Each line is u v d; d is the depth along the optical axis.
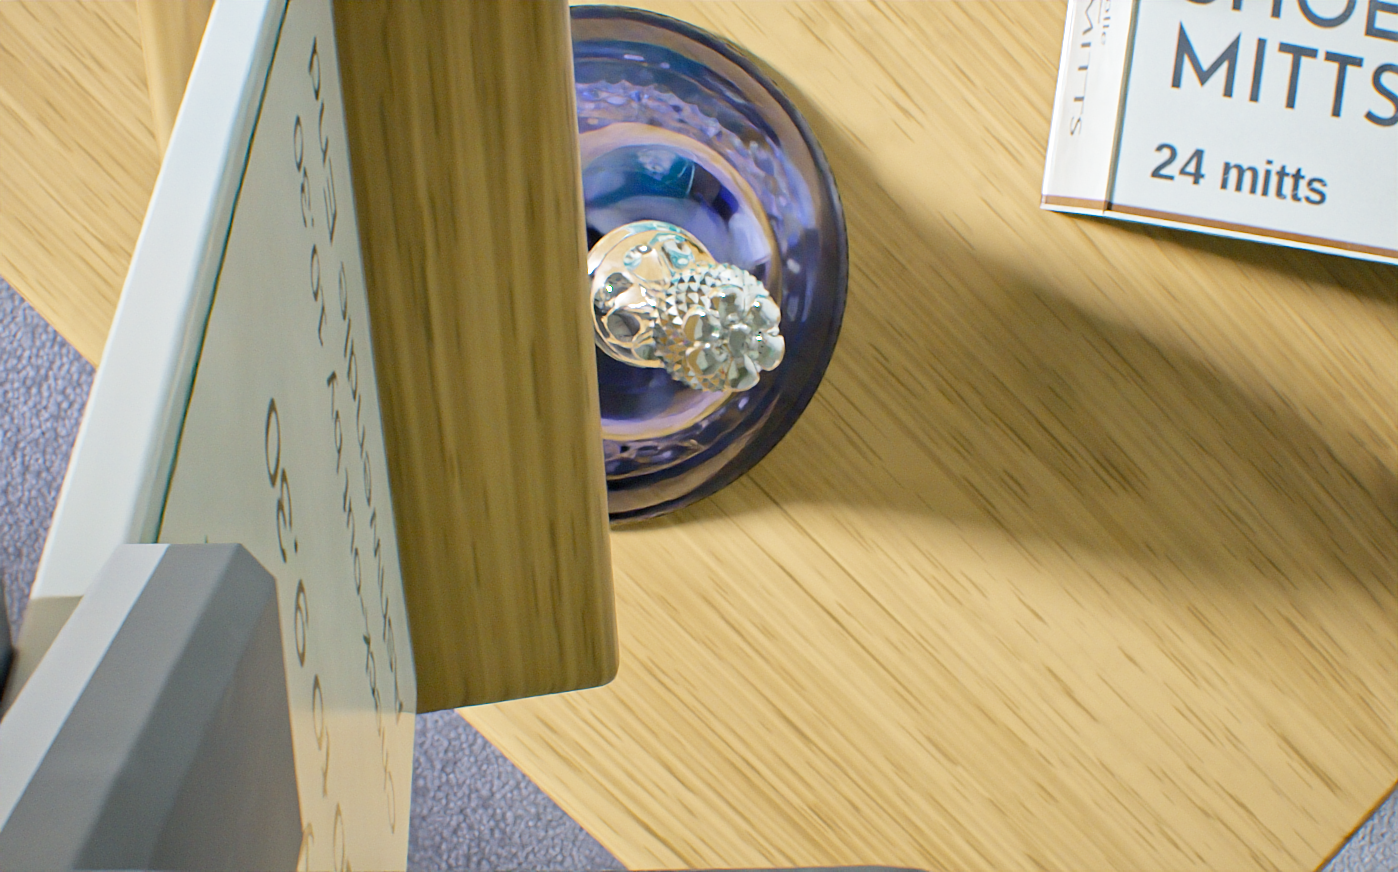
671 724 0.497
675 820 0.500
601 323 0.386
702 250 0.387
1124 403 0.503
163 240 0.184
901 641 0.502
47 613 0.142
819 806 0.504
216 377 0.181
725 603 0.496
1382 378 0.511
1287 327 0.507
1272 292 0.505
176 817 0.111
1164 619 0.510
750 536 0.495
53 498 1.259
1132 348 0.502
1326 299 0.507
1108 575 0.507
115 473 0.156
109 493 0.154
